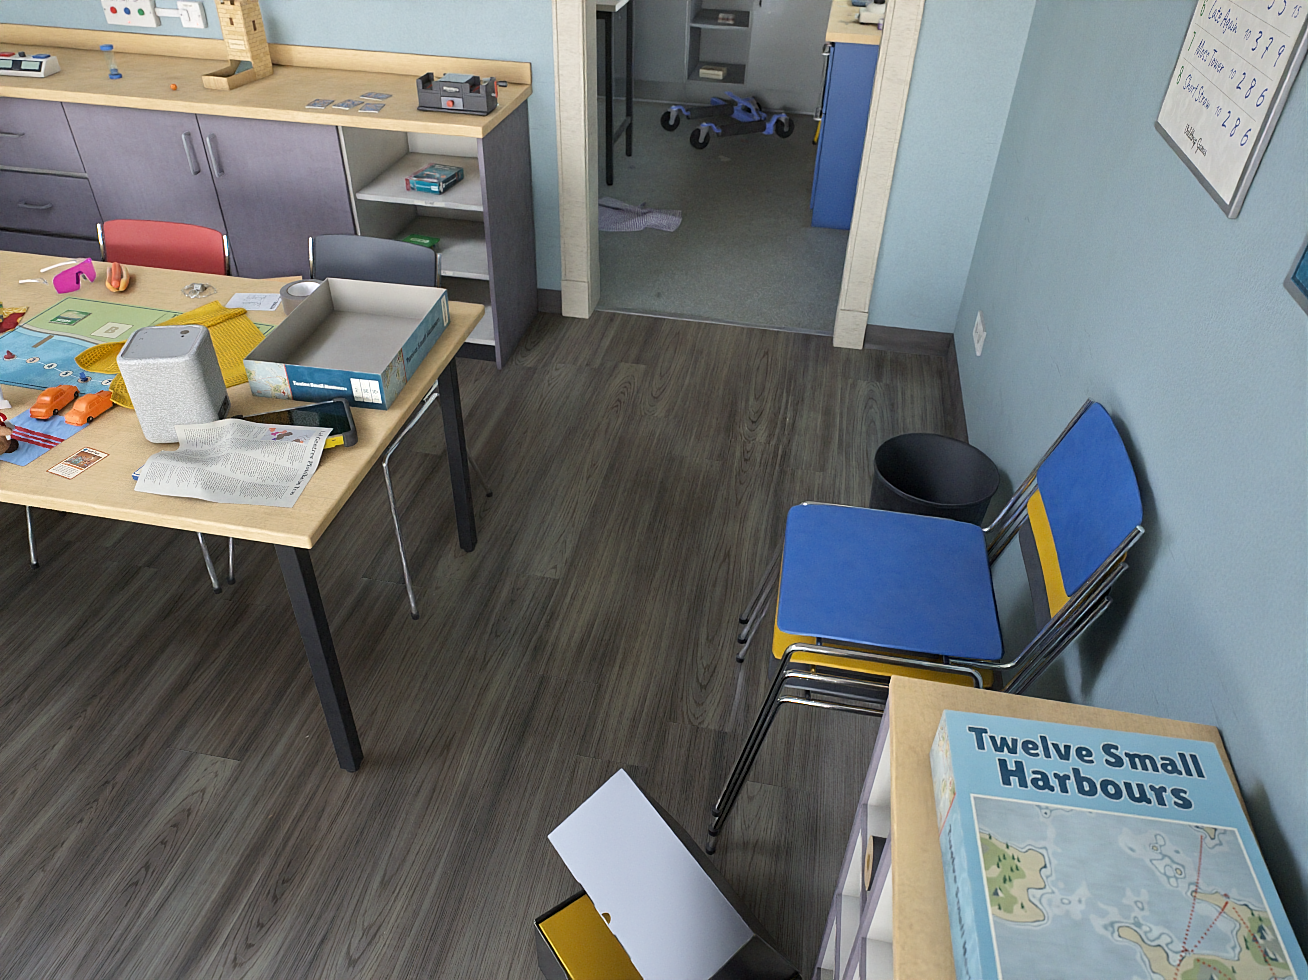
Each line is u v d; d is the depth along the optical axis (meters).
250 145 3.112
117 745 2.110
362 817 1.980
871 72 4.205
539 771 2.083
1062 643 1.531
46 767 2.059
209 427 1.746
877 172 3.270
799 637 1.719
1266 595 1.094
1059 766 1.002
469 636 2.403
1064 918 0.867
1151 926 0.863
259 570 2.580
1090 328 1.898
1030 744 1.024
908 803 1.054
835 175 4.508
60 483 1.659
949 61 3.034
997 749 1.017
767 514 2.835
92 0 3.452
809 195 5.039
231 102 3.040
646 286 4.085
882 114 3.153
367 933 1.783
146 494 1.640
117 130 3.172
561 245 3.658
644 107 6.306
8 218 3.475
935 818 1.040
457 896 1.847
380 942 1.770
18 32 3.557
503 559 2.642
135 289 2.276
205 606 2.465
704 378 3.470
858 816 1.372
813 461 3.063
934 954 0.919
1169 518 1.392
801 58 6.022
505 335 3.475
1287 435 1.096
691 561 2.656
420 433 3.134
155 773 2.054
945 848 0.990
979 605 1.695
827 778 2.088
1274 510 1.102
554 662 2.340
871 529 1.858
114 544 2.651
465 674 2.302
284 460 1.701
